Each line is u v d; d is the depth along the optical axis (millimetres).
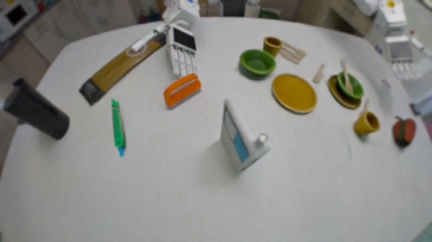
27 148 279
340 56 447
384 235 175
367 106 329
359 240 185
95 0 1308
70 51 495
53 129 265
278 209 234
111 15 1554
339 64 422
